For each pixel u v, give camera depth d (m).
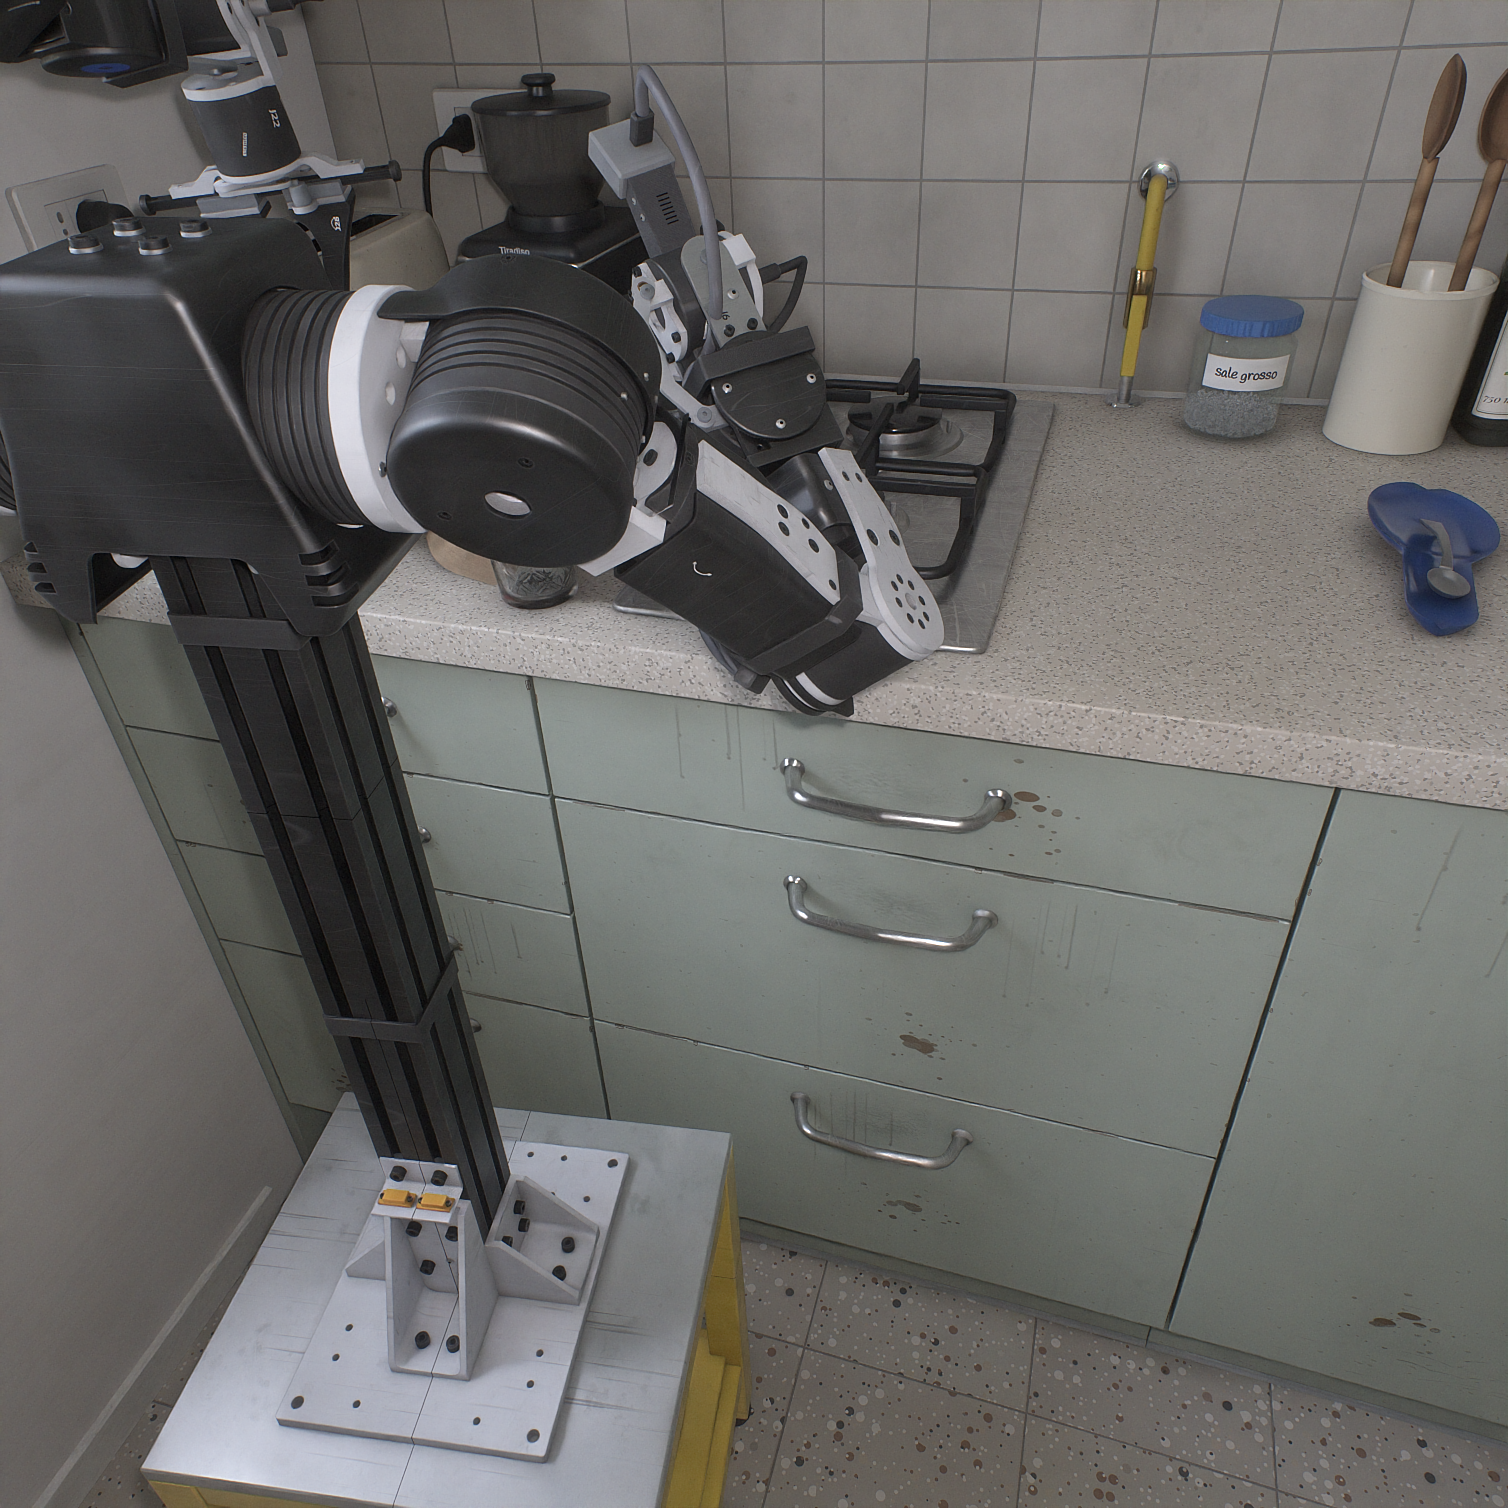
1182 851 0.850
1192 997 0.928
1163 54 1.055
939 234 1.193
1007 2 1.067
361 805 0.647
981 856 0.908
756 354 0.618
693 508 0.530
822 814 0.932
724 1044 1.142
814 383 0.626
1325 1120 0.962
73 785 1.109
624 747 0.953
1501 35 0.985
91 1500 1.257
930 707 0.805
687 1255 0.936
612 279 1.149
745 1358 1.218
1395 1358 1.111
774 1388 1.313
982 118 1.124
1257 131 1.067
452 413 0.444
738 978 1.079
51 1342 1.192
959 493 0.949
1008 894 0.923
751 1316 1.378
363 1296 0.911
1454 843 0.783
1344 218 1.086
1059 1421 1.276
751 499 0.548
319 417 0.472
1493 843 0.774
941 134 1.141
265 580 0.511
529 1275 0.881
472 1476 0.815
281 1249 0.957
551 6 1.180
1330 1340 1.125
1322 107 1.044
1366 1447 1.248
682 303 0.637
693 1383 1.174
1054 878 0.900
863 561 0.633
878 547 0.617
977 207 1.169
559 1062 1.244
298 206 0.807
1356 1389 1.264
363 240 1.094
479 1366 0.864
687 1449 1.126
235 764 0.614
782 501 0.570
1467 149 1.033
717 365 0.611
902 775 0.885
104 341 0.456
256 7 0.741
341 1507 0.816
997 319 1.224
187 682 1.065
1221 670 0.796
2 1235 1.114
